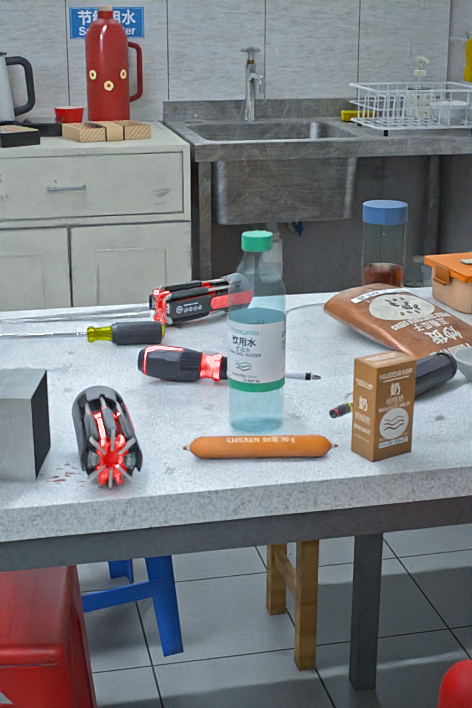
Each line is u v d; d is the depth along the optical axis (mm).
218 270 3541
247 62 3278
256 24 3319
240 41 3325
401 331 1508
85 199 2809
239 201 2952
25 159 2746
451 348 1495
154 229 2852
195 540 1142
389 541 2547
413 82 3246
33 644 1348
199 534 1140
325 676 2042
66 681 1355
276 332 1194
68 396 1348
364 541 1901
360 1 3363
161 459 1166
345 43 3393
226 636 2171
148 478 1120
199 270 2971
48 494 1084
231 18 3298
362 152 2935
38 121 2989
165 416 1284
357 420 1166
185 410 1302
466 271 1669
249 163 2920
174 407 1312
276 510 1117
